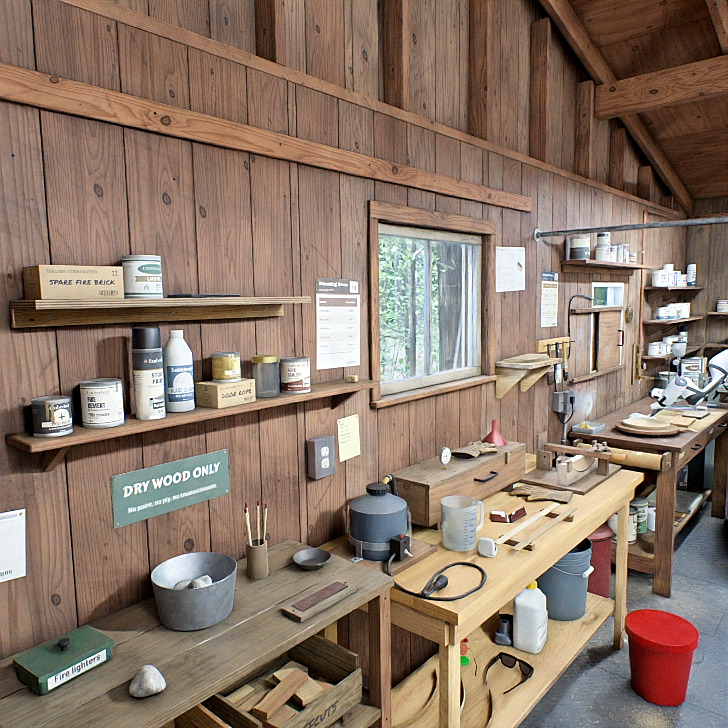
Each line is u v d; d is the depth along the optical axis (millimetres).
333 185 1951
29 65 1251
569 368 3533
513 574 1794
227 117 1628
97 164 1371
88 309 1355
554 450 2752
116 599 1473
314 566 1651
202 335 1611
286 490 1879
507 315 2909
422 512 2057
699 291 5331
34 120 1265
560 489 2520
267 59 1767
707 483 4700
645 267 4029
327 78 2028
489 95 2653
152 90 1460
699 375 4840
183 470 1590
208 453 1647
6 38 1216
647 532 3701
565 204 3342
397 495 2051
